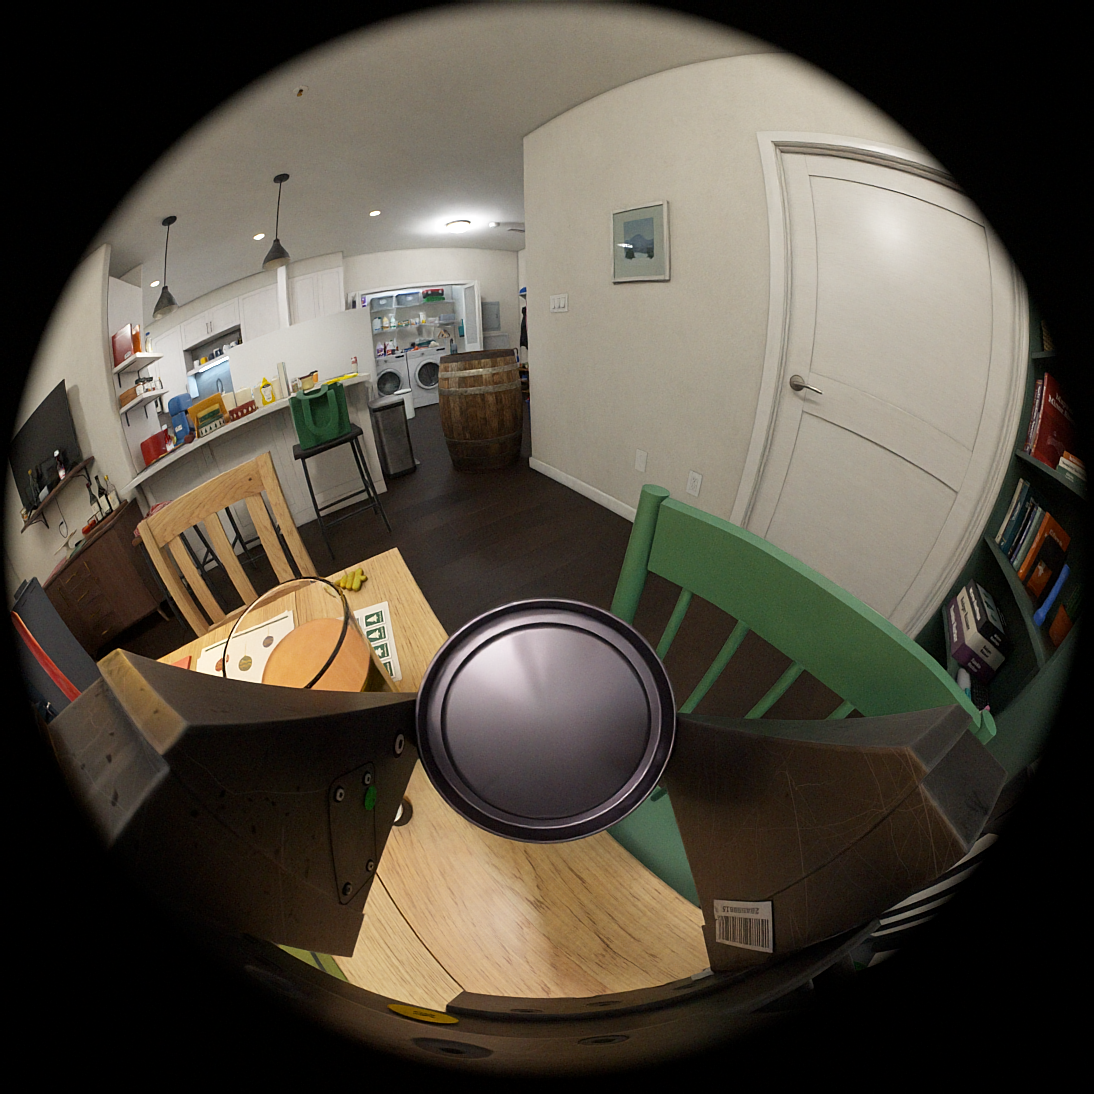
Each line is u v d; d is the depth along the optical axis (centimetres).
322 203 115.9
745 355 95.2
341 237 200.2
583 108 58.1
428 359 444.8
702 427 125.9
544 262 149.2
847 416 75.1
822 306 63.7
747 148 36.0
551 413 206.5
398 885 10.8
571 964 6.5
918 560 62.8
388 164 97.2
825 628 16.8
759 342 87.9
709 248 80.6
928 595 59.1
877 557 79.7
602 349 150.8
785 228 52.9
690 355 114.6
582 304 145.8
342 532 181.7
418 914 9.1
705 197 65.8
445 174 133.8
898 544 70.3
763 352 88.6
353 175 95.2
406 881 11.2
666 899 10.2
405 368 431.4
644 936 7.9
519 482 228.5
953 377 30.8
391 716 6.2
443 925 8.7
